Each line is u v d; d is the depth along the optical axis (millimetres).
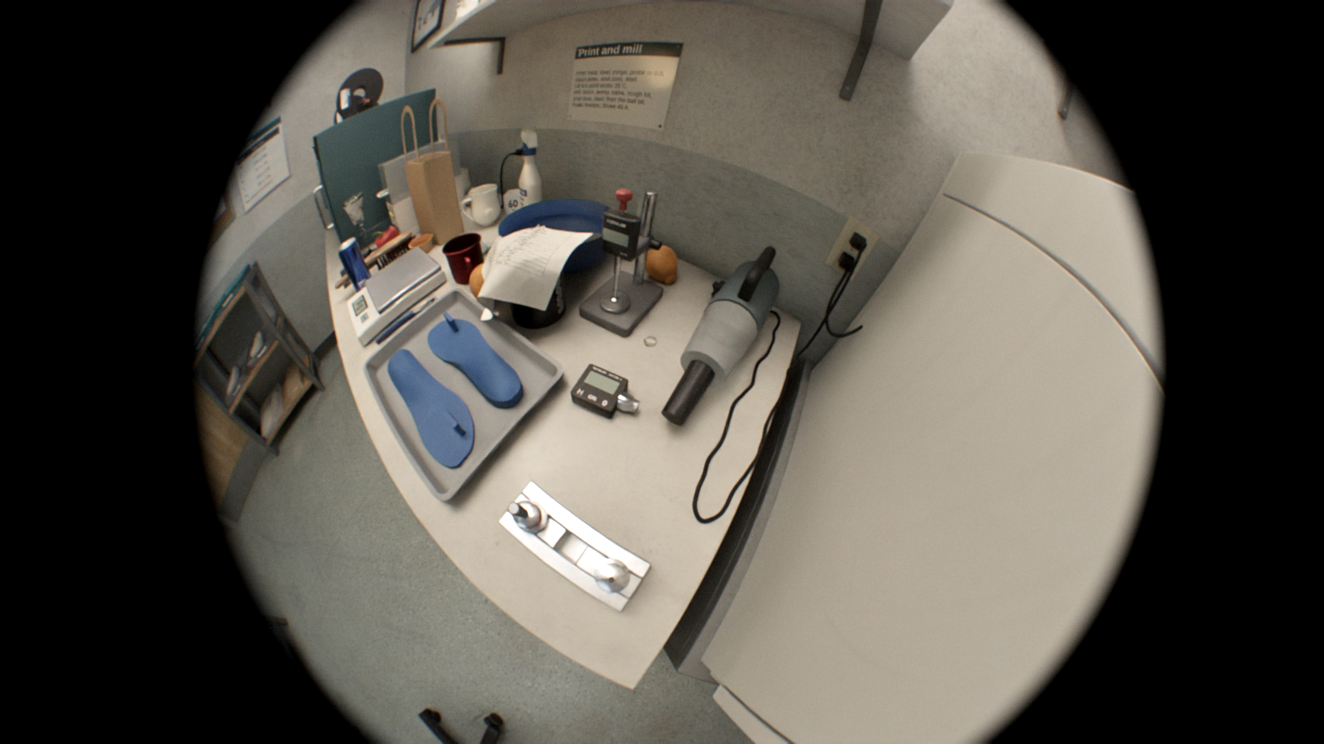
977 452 103
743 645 195
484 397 323
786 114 333
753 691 123
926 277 250
